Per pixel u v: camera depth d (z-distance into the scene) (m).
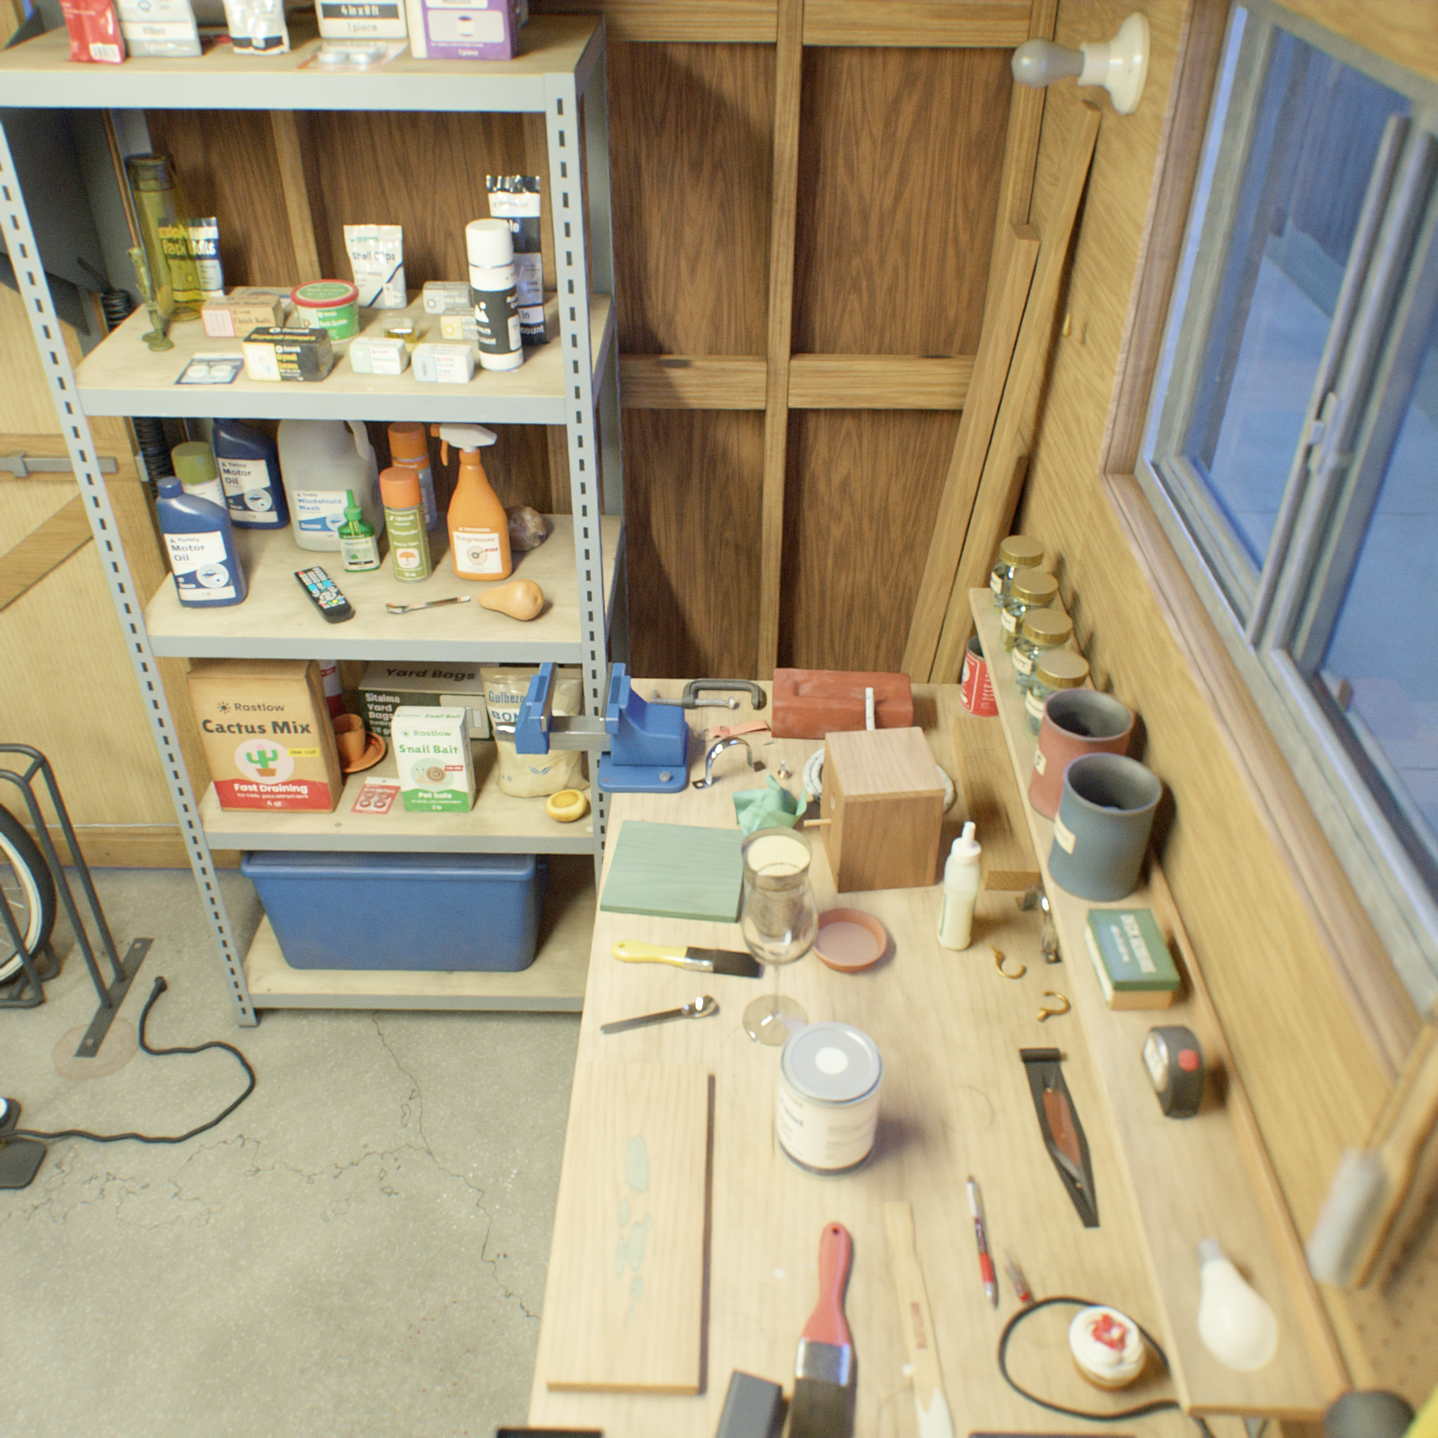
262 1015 2.763
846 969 1.654
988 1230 1.378
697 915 1.726
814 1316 1.289
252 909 3.016
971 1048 1.566
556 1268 1.343
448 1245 2.350
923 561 2.713
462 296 2.193
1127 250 1.661
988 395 2.289
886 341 2.449
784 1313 1.306
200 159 2.296
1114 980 1.326
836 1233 1.370
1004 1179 1.426
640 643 2.846
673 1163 1.419
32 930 2.674
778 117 2.148
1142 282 1.639
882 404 2.425
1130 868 1.459
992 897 1.769
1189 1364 1.062
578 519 2.046
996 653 1.882
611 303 2.258
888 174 2.281
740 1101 1.504
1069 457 1.926
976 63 2.177
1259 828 1.219
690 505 2.652
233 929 2.966
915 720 2.088
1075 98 1.932
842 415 2.534
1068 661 1.667
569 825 2.452
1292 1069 1.141
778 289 2.307
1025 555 1.884
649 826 1.860
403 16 1.875
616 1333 1.271
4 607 2.724
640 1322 1.279
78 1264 2.321
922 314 2.418
